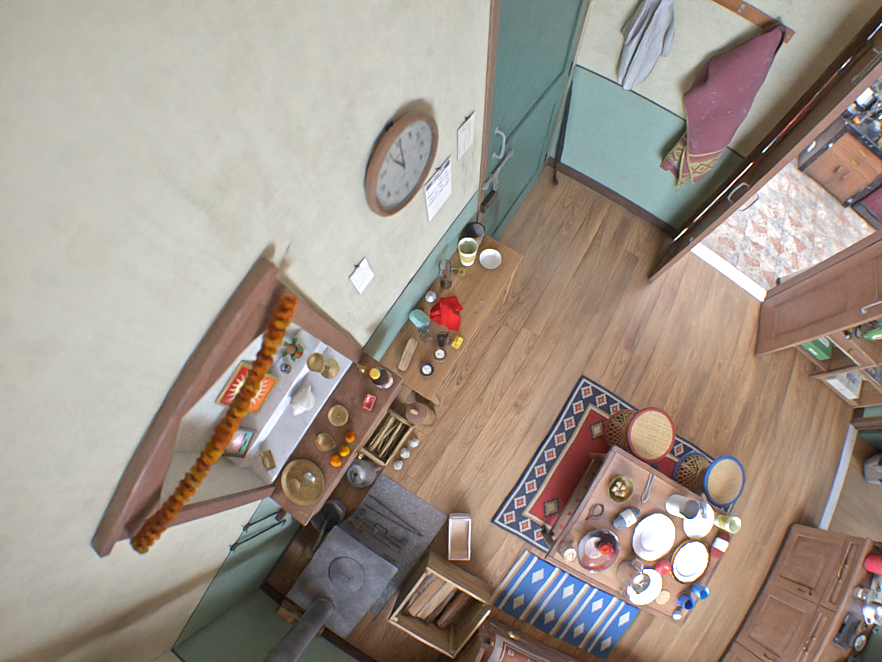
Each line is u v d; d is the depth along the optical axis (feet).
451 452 7.373
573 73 6.181
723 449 7.035
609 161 7.696
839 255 5.469
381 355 5.564
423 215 4.045
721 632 5.826
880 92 6.269
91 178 0.964
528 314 8.071
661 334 7.821
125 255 1.266
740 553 6.332
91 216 1.037
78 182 0.925
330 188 2.360
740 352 7.601
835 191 8.557
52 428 1.202
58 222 0.921
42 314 0.998
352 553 5.390
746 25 3.479
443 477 7.244
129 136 1.016
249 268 2.081
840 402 7.042
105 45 0.746
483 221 6.449
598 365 7.709
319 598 5.108
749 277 8.098
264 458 4.127
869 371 5.877
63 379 1.191
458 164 4.064
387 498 7.154
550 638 6.182
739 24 3.537
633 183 7.801
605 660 5.930
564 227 8.605
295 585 5.239
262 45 1.272
